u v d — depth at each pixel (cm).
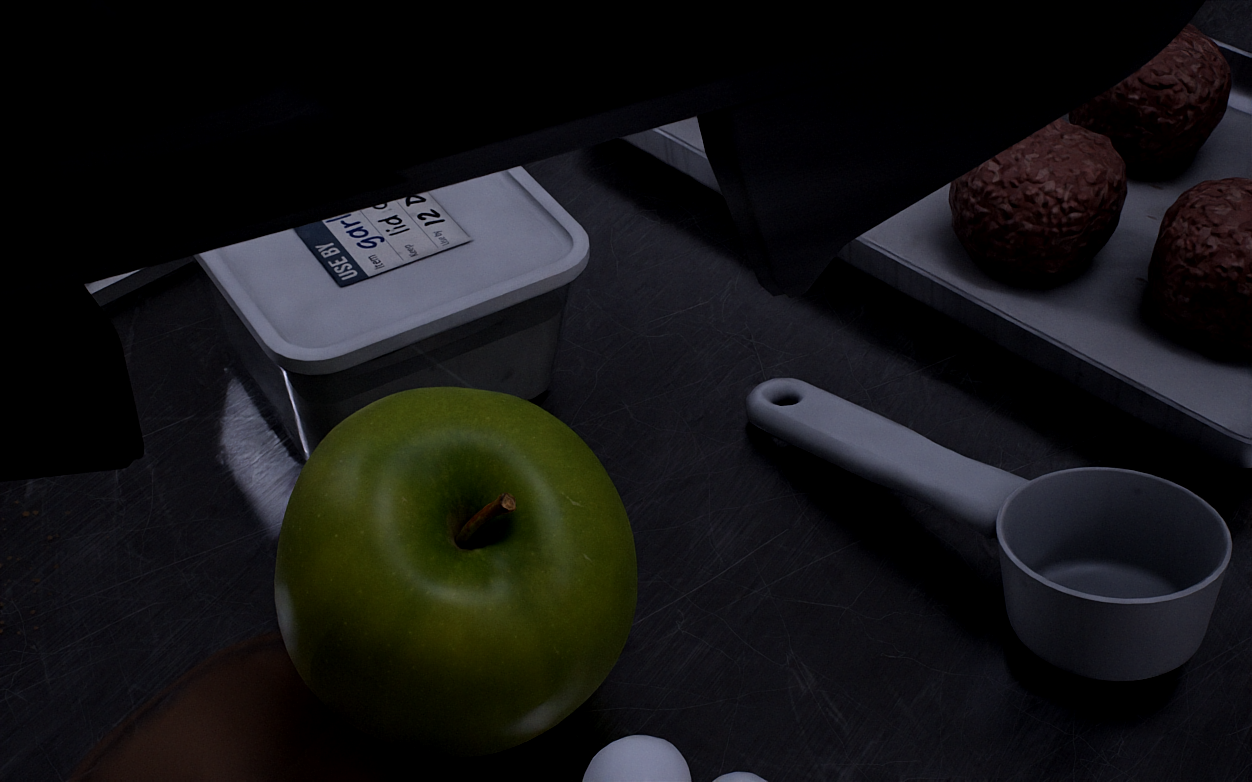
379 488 39.7
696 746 45.7
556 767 45.2
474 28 6.0
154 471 53.1
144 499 52.2
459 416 41.0
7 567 50.2
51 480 52.8
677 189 64.5
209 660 47.6
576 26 5.7
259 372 54.6
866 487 53.0
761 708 46.7
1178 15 6.6
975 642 48.5
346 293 50.5
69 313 14.3
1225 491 53.1
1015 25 5.9
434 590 39.1
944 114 7.3
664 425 54.9
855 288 60.2
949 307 57.9
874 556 50.9
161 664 47.6
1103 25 6.3
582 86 5.7
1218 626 49.1
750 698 46.9
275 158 5.9
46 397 13.6
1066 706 47.0
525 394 55.1
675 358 57.3
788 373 56.8
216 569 50.1
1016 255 58.3
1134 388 53.7
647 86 5.6
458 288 50.8
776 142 7.0
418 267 51.5
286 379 51.0
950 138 7.9
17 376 13.3
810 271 12.1
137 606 49.1
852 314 59.1
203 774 44.9
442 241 52.3
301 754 45.4
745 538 51.3
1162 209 63.2
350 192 6.0
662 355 57.4
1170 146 62.9
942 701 47.0
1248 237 54.5
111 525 51.4
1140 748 46.0
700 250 61.7
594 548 40.3
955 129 7.7
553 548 39.8
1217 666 48.1
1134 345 57.5
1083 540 50.0
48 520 51.5
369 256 51.7
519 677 39.9
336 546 39.3
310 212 6.2
